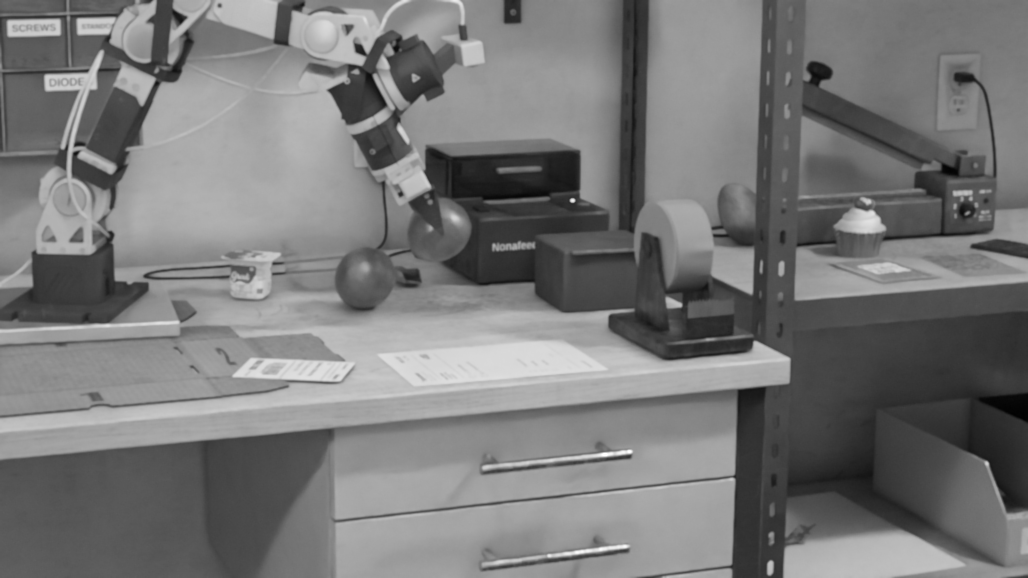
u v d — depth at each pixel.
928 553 2.826
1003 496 3.051
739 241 2.849
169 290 2.557
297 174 2.755
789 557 2.806
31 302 2.356
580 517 2.236
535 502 2.212
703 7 2.915
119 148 2.311
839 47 3.005
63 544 2.748
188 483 2.792
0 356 2.227
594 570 2.255
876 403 3.155
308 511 2.232
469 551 2.197
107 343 2.284
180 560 2.811
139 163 2.677
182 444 2.777
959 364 3.194
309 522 2.232
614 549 2.209
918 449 2.955
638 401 2.231
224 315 2.431
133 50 2.277
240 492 2.542
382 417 2.102
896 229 2.899
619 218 2.924
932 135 3.091
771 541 2.820
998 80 3.112
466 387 2.131
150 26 2.271
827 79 2.842
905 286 2.615
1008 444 3.029
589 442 2.220
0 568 2.724
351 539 2.146
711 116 2.955
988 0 3.077
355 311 2.456
